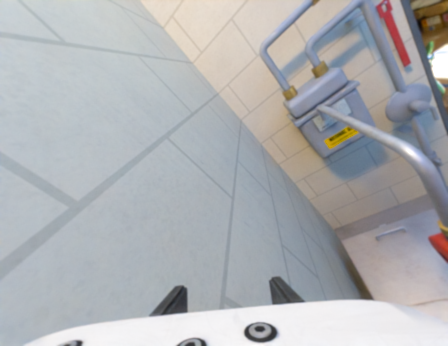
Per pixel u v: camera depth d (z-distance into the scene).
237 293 0.248
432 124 0.948
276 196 0.686
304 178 1.207
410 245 0.778
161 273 0.184
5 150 0.144
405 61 0.790
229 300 0.231
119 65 0.353
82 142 0.200
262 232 0.417
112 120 0.254
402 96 0.769
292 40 0.824
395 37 0.753
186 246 0.228
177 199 0.264
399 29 0.766
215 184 0.376
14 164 0.144
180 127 0.402
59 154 0.174
